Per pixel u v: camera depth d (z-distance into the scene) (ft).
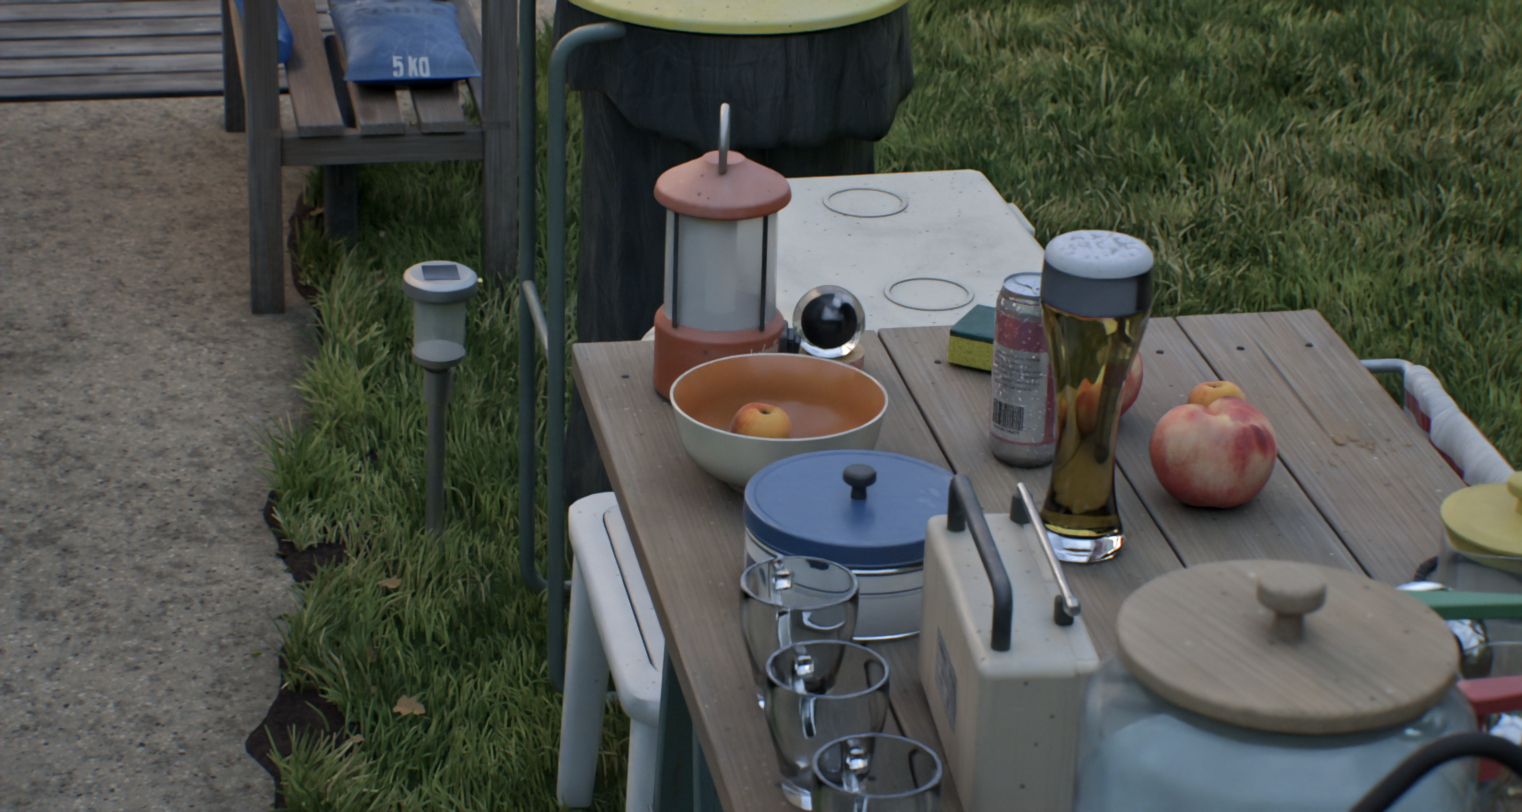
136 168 18.146
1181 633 5.461
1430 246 17.539
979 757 7.299
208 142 18.530
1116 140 18.340
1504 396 15.762
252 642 13.484
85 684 13.145
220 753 12.707
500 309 16.617
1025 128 18.794
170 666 13.291
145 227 17.395
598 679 12.218
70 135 18.569
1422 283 17.247
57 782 12.488
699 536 8.685
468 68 16.511
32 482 14.715
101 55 19.724
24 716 12.912
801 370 9.143
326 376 15.325
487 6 16.025
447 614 13.723
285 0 17.787
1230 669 5.358
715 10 12.016
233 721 12.922
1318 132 19.051
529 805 12.473
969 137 18.387
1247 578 5.640
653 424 9.285
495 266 16.542
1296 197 17.980
